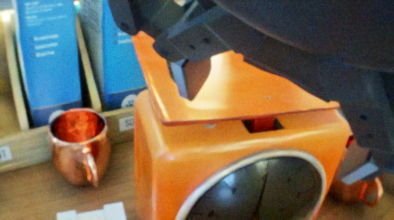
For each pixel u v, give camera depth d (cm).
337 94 7.7
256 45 7.9
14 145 46.2
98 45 52.1
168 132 28.4
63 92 49.3
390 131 8.4
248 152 29.4
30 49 43.0
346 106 8.4
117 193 48.2
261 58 9.8
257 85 27.2
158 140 27.9
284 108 24.2
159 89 24.3
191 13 10.8
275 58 9.4
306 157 31.5
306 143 31.5
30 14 40.4
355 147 14.3
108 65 51.6
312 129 31.6
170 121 20.1
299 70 9.3
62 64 46.8
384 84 7.6
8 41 48.6
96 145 43.8
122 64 52.7
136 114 33.8
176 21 12.8
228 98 24.9
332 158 34.3
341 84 7.3
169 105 22.7
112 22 48.0
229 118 21.5
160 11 12.7
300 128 31.4
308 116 33.2
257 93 26.1
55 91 48.5
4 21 51.4
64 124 48.8
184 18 10.9
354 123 8.8
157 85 24.8
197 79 15.9
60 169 44.3
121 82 54.4
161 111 21.8
